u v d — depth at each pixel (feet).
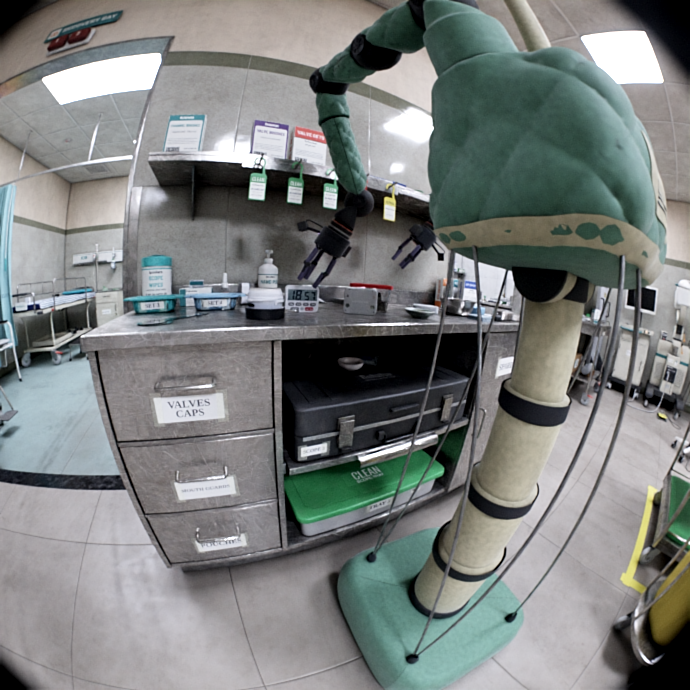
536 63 0.393
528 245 0.764
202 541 1.885
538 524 0.694
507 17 1.720
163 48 1.855
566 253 0.647
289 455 2.285
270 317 1.954
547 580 1.775
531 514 2.952
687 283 2.845
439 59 0.704
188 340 1.518
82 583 1.421
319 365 3.142
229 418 1.853
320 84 1.486
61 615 0.864
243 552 2.230
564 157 0.472
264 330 1.701
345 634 1.662
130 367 1.483
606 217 0.430
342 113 1.668
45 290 8.876
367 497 2.740
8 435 3.097
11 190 4.013
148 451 1.645
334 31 2.524
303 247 3.445
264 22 2.099
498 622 1.200
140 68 3.572
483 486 1.263
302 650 1.467
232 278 3.184
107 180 10.494
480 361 1.014
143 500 1.693
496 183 0.758
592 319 6.673
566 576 1.700
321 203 3.377
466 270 17.386
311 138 2.587
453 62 0.658
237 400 1.847
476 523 1.235
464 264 17.481
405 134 3.559
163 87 2.031
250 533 2.197
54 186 7.781
